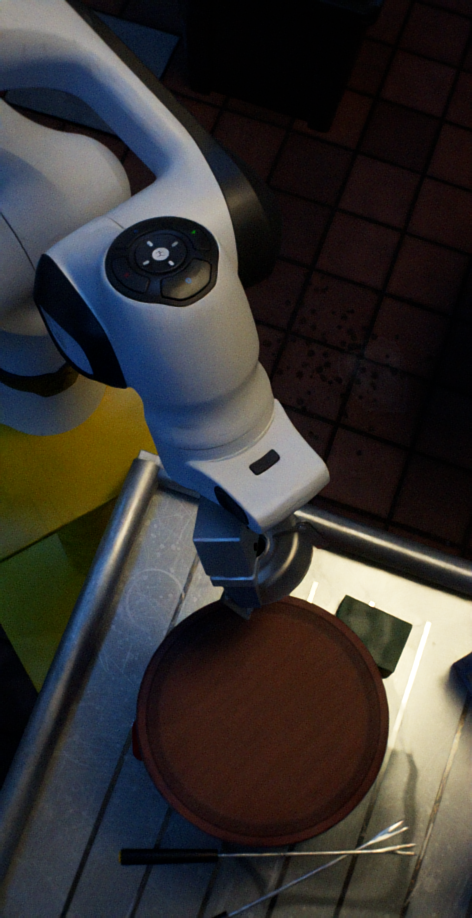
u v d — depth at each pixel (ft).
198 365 2.203
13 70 2.421
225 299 2.163
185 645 3.205
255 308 7.457
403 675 3.893
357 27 6.691
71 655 3.743
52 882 3.619
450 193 7.818
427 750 3.817
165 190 2.457
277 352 7.368
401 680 3.887
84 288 2.315
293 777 3.106
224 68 7.658
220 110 7.941
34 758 3.634
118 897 3.616
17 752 3.659
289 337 7.403
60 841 3.662
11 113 3.130
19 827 3.585
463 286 7.598
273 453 2.414
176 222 2.197
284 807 3.079
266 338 7.394
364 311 7.491
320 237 7.651
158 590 3.942
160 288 2.116
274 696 3.173
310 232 7.658
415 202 7.785
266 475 2.396
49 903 3.598
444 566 3.905
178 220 2.203
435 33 8.257
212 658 3.198
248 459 2.414
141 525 3.947
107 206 3.264
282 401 7.263
